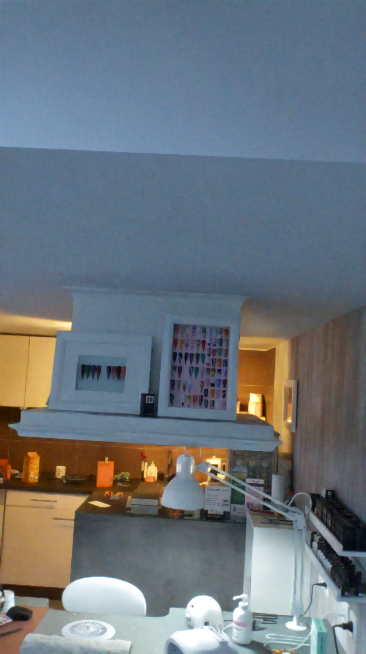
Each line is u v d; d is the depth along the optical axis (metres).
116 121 0.814
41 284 2.095
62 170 0.898
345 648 2.145
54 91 0.820
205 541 3.235
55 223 1.222
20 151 0.830
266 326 3.142
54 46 0.826
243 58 0.817
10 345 4.933
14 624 2.194
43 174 0.922
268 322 2.933
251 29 0.820
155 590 3.220
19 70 0.825
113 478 5.013
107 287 2.075
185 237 1.277
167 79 0.817
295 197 0.962
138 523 3.254
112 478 4.735
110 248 1.432
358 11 0.818
